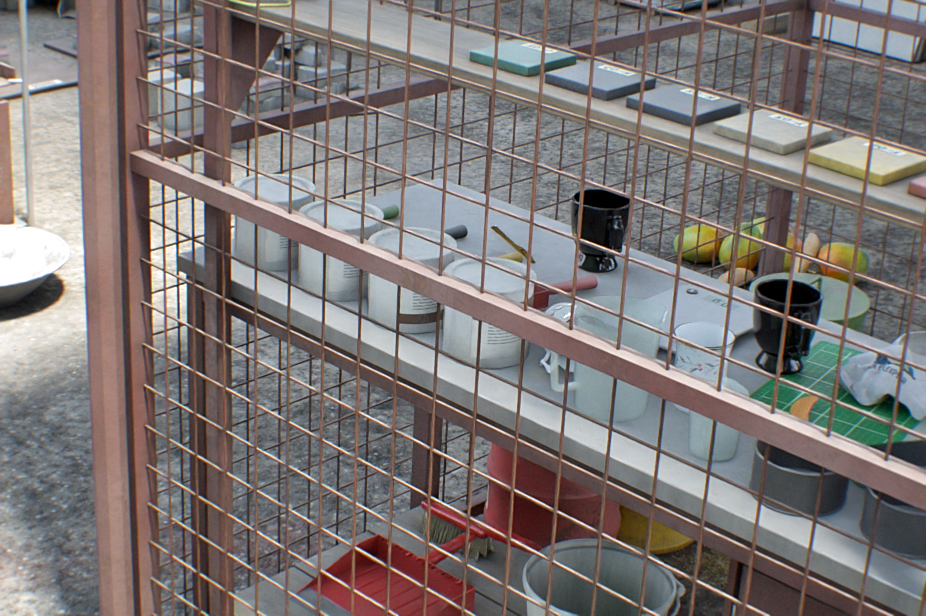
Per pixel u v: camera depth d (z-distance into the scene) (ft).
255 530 8.787
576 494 10.789
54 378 13.803
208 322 8.652
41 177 18.293
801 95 13.311
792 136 6.297
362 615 9.592
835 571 6.408
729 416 6.340
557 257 9.126
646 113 6.625
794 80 13.213
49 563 11.234
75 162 18.805
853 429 7.394
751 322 8.302
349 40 7.528
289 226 7.876
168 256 16.377
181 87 19.975
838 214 18.538
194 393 8.855
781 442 6.198
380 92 9.878
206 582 9.587
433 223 9.504
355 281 8.396
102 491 9.255
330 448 12.967
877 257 17.380
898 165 6.048
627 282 8.852
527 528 10.929
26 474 12.320
